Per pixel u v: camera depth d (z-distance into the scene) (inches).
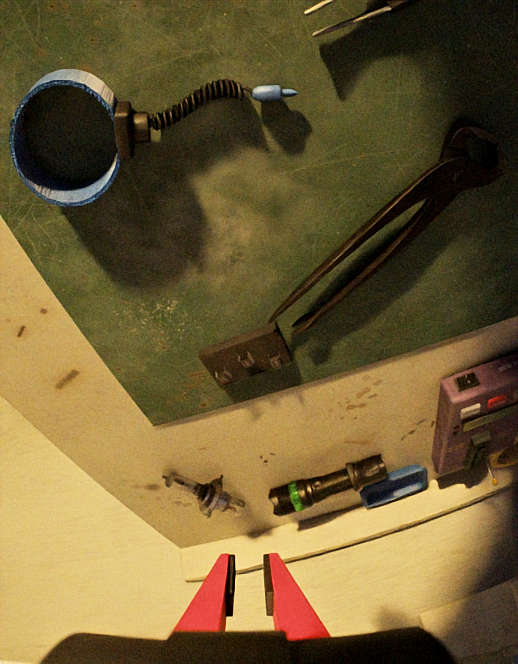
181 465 18.87
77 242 10.69
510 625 18.54
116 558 27.93
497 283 13.85
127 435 16.80
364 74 8.67
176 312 12.80
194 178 10.03
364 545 24.81
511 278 13.77
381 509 24.43
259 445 18.59
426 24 7.87
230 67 8.29
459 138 9.50
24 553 29.48
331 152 10.01
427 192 10.54
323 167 10.27
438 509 23.44
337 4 7.49
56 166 9.20
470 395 16.03
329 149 9.95
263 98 8.53
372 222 11.07
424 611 21.40
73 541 29.36
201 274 12.01
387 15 7.70
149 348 13.63
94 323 12.61
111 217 10.38
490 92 9.08
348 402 17.39
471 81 8.87
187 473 19.42
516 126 9.78
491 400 16.35
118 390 14.92
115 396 15.12
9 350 12.92
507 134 9.95
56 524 30.49
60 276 11.30
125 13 7.13
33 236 10.33
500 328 15.72
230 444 18.22
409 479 23.54
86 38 7.34
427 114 9.47
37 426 15.70
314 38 8.00
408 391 17.56
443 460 19.58
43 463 34.16
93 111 8.49
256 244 11.59
